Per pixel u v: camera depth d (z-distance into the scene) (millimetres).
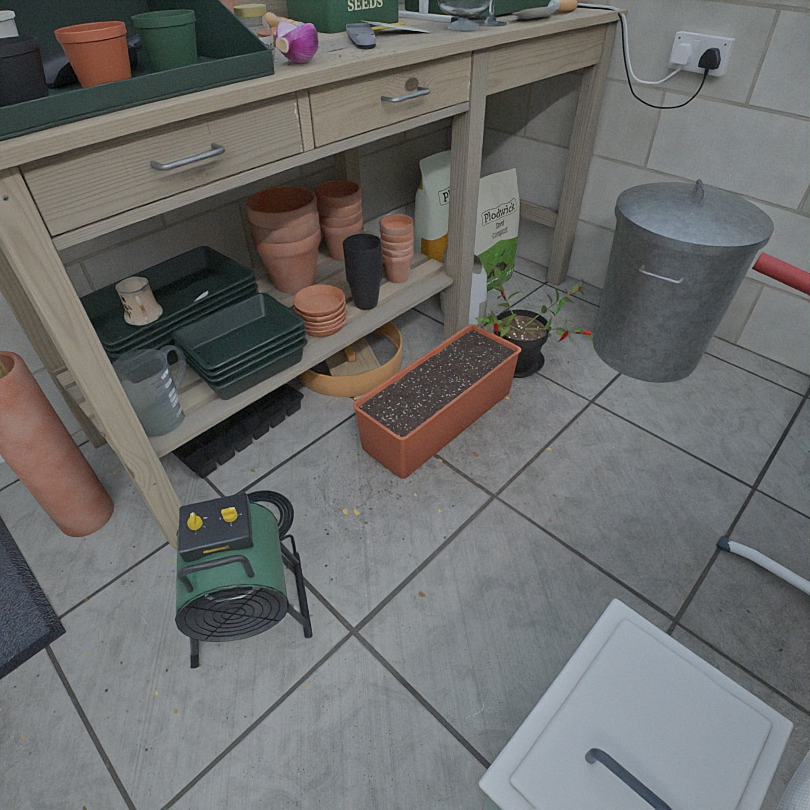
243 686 970
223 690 964
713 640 1012
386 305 1393
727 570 1120
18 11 838
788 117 1295
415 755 884
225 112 789
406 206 1986
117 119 668
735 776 556
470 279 1505
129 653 1014
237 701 950
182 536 889
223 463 1358
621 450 1376
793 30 1198
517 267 2074
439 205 1781
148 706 943
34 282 706
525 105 1785
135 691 962
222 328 1208
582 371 1610
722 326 1695
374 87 962
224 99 755
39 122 631
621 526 1210
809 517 1214
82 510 1162
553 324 1789
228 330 1220
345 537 1203
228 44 859
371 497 1282
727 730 590
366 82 944
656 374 1543
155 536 1208
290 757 883
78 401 1151
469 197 1320
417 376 1375
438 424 1293
